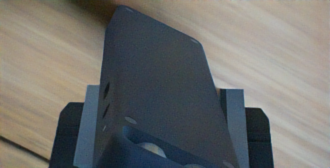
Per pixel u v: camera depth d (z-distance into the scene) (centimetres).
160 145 19.0
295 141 31.4
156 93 21.9
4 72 30.1
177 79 24.0
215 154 19.8
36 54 30.0
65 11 29.5
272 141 31.4
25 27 29.6
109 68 23.5
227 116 23.3
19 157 31.2
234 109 23.5
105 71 24.1
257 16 29.9
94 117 23.2
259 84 30.7
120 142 17.9
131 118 19.3
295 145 31.5
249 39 30.1
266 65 30.5
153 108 20.7
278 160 31.6
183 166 18.1
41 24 29.6
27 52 29.9
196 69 26.1
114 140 18.0
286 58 30.4
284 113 31.1
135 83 21.8
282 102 30.9
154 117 20.1
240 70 30.5
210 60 30.3
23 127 30.8
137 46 25.2
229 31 30.0
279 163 31.7
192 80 24.7
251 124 23.7
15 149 31.2
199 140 20.2
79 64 30.1
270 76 30.6
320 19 30.0
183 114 21.4
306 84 30.8
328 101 31.0
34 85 30.3
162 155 18.7
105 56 25.8
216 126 21.8
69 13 29.5
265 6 29.8
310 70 30.6
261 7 29.8
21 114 30.6
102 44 29.9
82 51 30.0
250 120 23.8
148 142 18.9
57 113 30.7
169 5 29.6
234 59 30.3
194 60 27.0
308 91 30.8
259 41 30.2
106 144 18.2
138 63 23.6
